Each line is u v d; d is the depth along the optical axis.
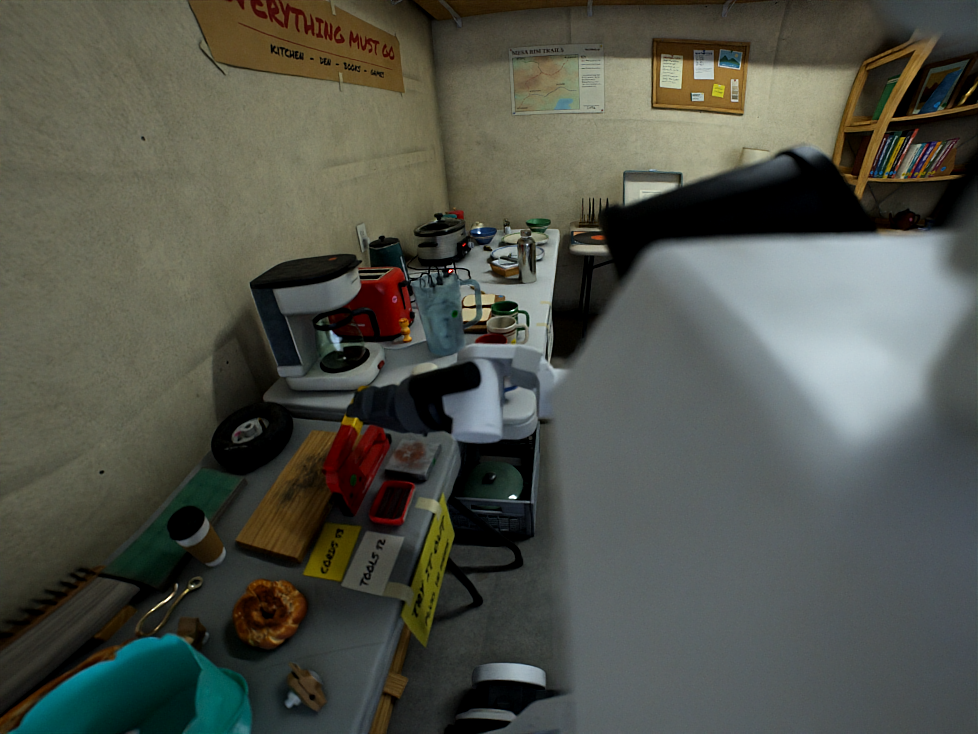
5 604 0.481
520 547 1.352
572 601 0.069
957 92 1.728
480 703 0.761
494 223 2.727
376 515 0.619
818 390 0.054
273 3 0.869
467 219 2.738
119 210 0.577
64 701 0.310
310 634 0.447
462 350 0.510
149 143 0.616
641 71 2.042
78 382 0.529
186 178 0.711
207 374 0.831
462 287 1.543
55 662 0.395
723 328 0.078
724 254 0.113
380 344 1.169
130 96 0.582
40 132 0.492
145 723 0.356
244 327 0.957
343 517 0.628
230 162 0.833
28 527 0.486
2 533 0.470
